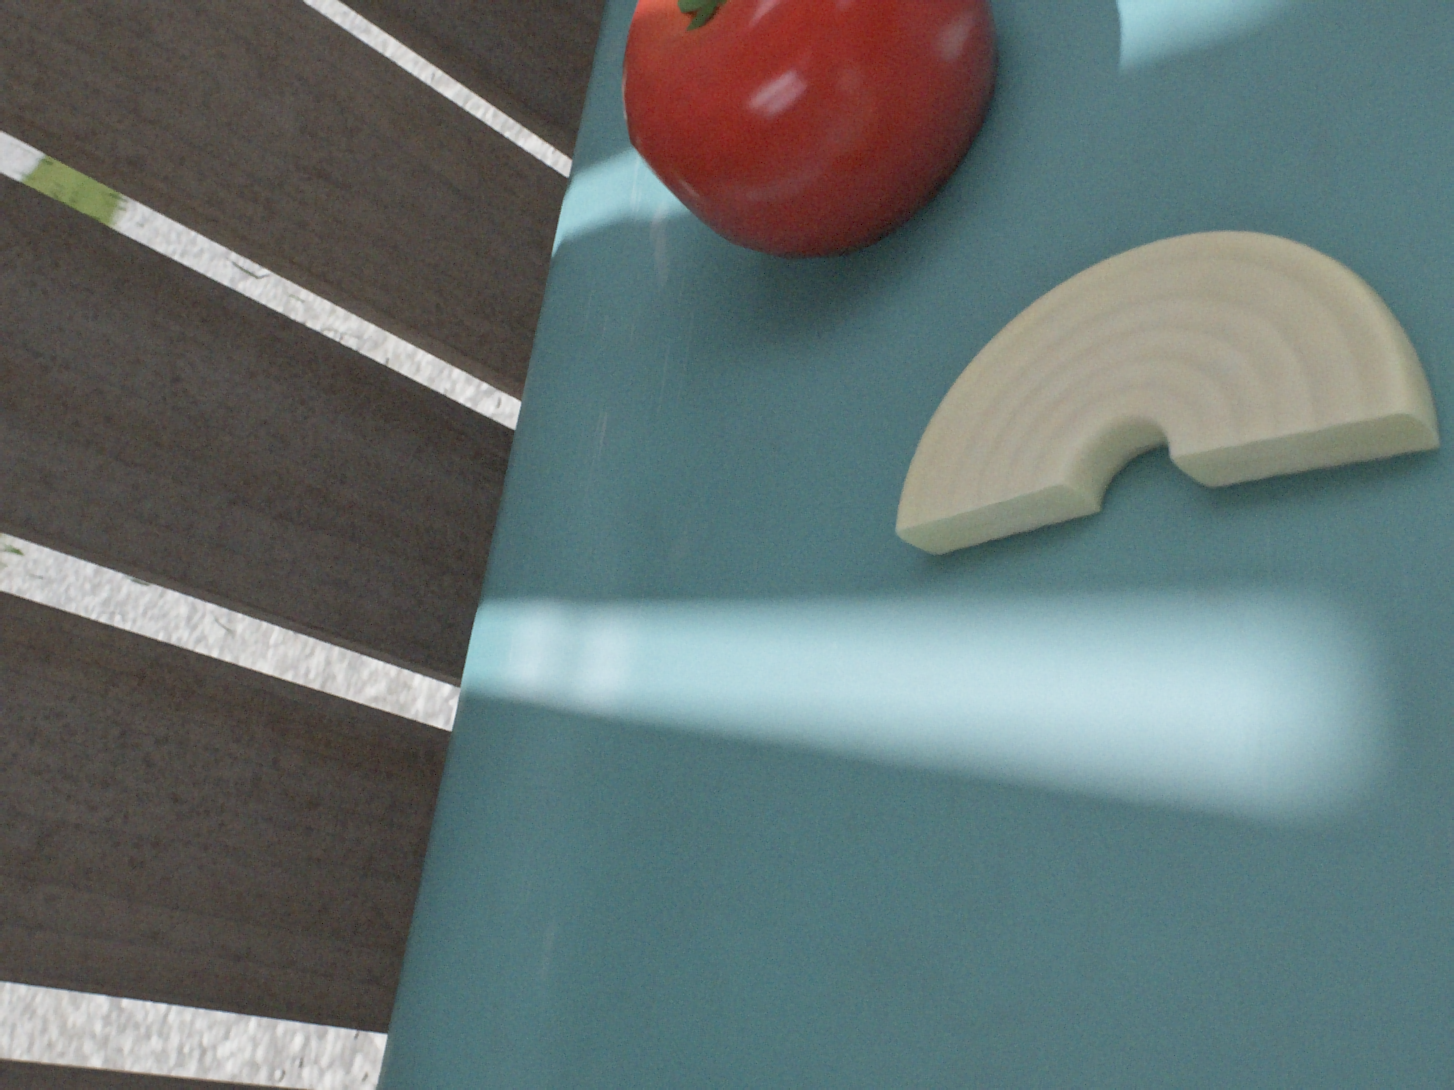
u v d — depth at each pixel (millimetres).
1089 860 177
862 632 223
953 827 195
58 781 385
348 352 481
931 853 197
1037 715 192
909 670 213
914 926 194
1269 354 171
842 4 217
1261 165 197
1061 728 188
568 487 303
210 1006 404
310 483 460
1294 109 197
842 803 213
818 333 262
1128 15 230
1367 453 166
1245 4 211
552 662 284
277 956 421
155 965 394
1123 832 175
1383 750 155
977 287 233
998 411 203
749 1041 210
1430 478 162
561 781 271
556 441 315
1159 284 188
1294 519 173
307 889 432
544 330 340
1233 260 181
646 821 247
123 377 421
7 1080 362
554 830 267
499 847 272
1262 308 175
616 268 323
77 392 410
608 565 287
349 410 477
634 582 277
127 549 412
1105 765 181
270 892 423
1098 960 171
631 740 259
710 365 286
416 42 540
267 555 444
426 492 493
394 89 518
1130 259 194
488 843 275
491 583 313
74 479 404
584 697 276
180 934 401
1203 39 215
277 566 446
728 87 223
